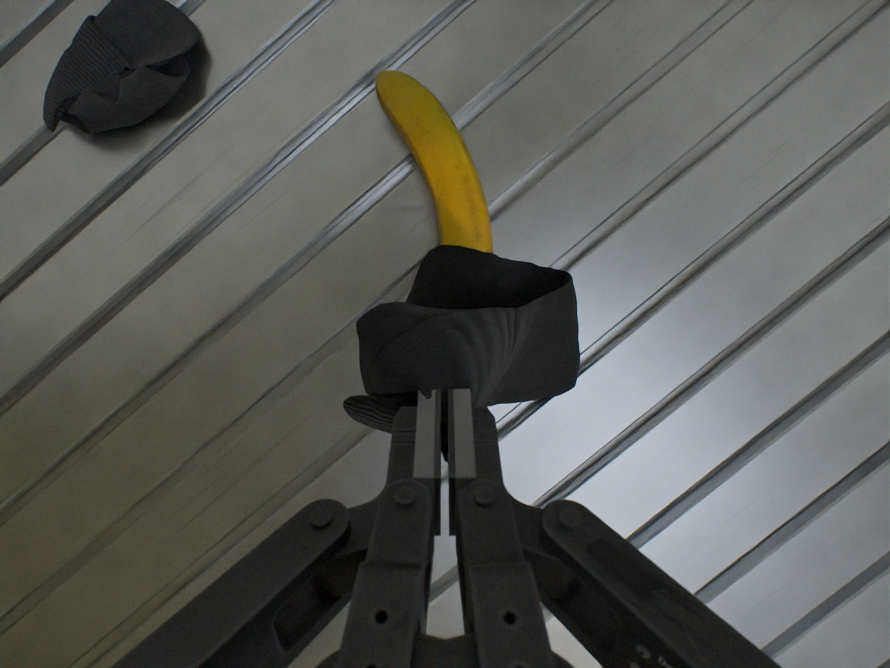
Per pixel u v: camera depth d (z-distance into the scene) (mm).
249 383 335
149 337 336
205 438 338
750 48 317
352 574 117
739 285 323
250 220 331
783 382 325
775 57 317
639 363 327
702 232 323
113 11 314
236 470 338
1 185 335
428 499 119
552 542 111
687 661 89
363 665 85
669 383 327
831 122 317
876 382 324
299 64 325
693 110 320
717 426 328
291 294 332
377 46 323
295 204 329
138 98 306
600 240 336
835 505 328
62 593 345
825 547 329
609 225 336
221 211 340
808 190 320
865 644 331
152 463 340
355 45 324
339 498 337
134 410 340
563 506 117
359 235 329
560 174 324
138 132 330
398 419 150
